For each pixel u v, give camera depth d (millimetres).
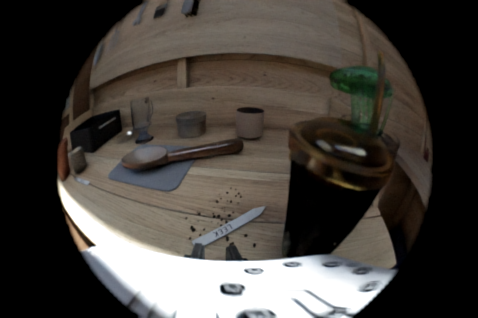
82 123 498
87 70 439
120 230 199
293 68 536
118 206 244
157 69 564
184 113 545
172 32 439
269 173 365
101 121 444
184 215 253
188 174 351
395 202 786
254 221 255
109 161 379
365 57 430
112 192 274
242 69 557
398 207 802
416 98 423
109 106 598
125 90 607
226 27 435
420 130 509
